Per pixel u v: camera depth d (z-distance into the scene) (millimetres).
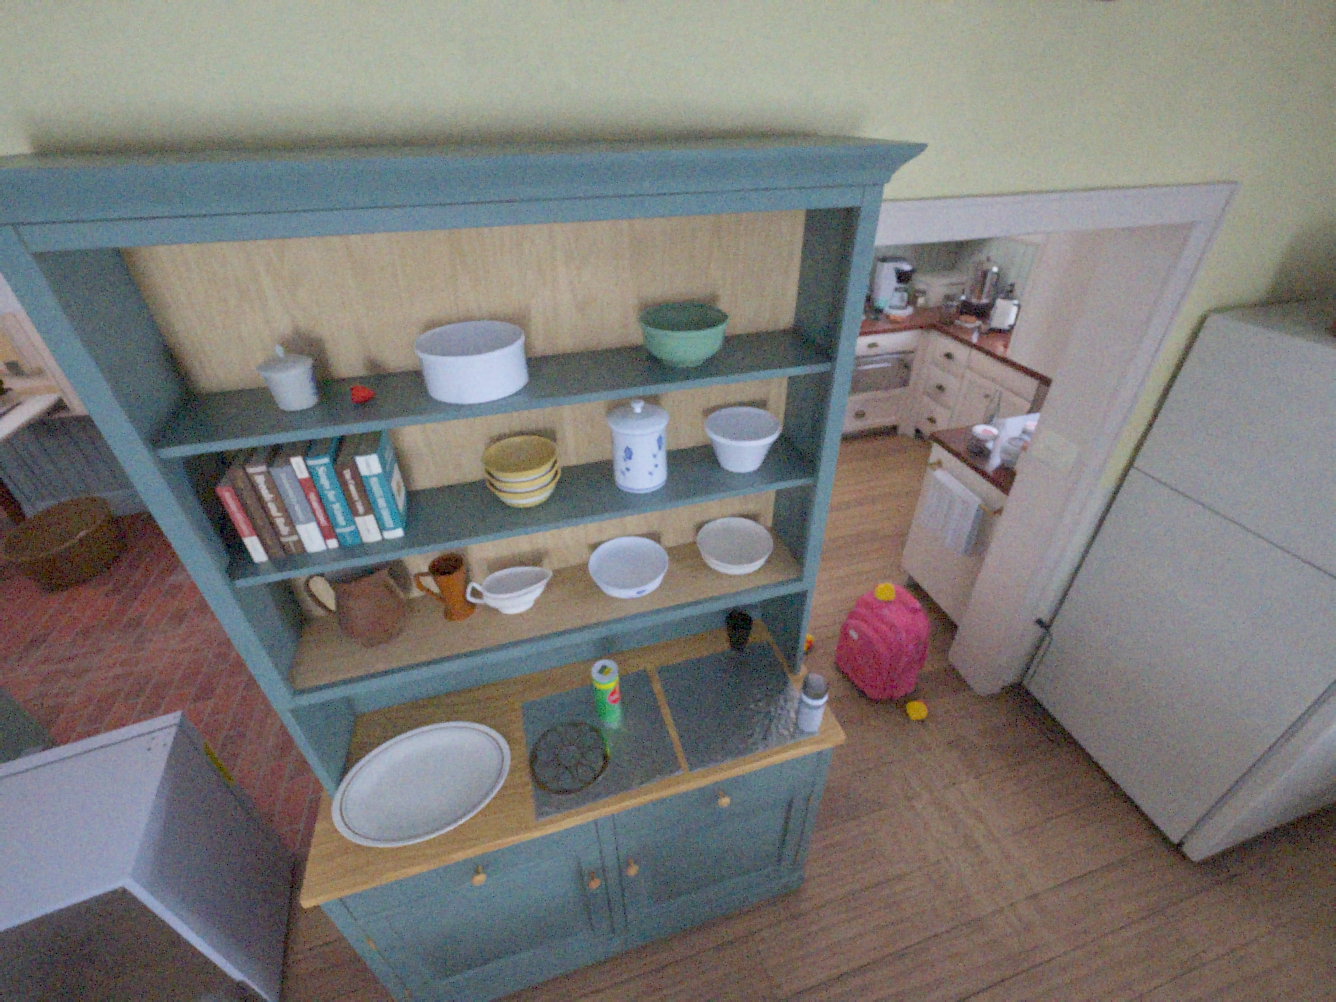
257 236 756
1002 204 1326
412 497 1238
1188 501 1836
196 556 959
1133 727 2143
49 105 820
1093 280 1813
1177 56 1278
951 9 1095
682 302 1214
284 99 889
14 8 764
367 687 1216
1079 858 2060
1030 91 1223
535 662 1651
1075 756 2379
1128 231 1684
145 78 834
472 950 1567
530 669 1660
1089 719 2320
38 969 1285
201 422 947
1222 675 1823
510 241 1057
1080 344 1882
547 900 1542
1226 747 1846
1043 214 1372
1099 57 1228
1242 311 1707
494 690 1622
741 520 1560
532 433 1272
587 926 1710
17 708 1971
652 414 1190
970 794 2251
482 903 1455
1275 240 1664
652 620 1362
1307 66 1389
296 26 850
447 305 1084
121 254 906
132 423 833
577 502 1220
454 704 1585
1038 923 1899
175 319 972
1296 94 1422
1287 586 1625
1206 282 1672
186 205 714
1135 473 1983
